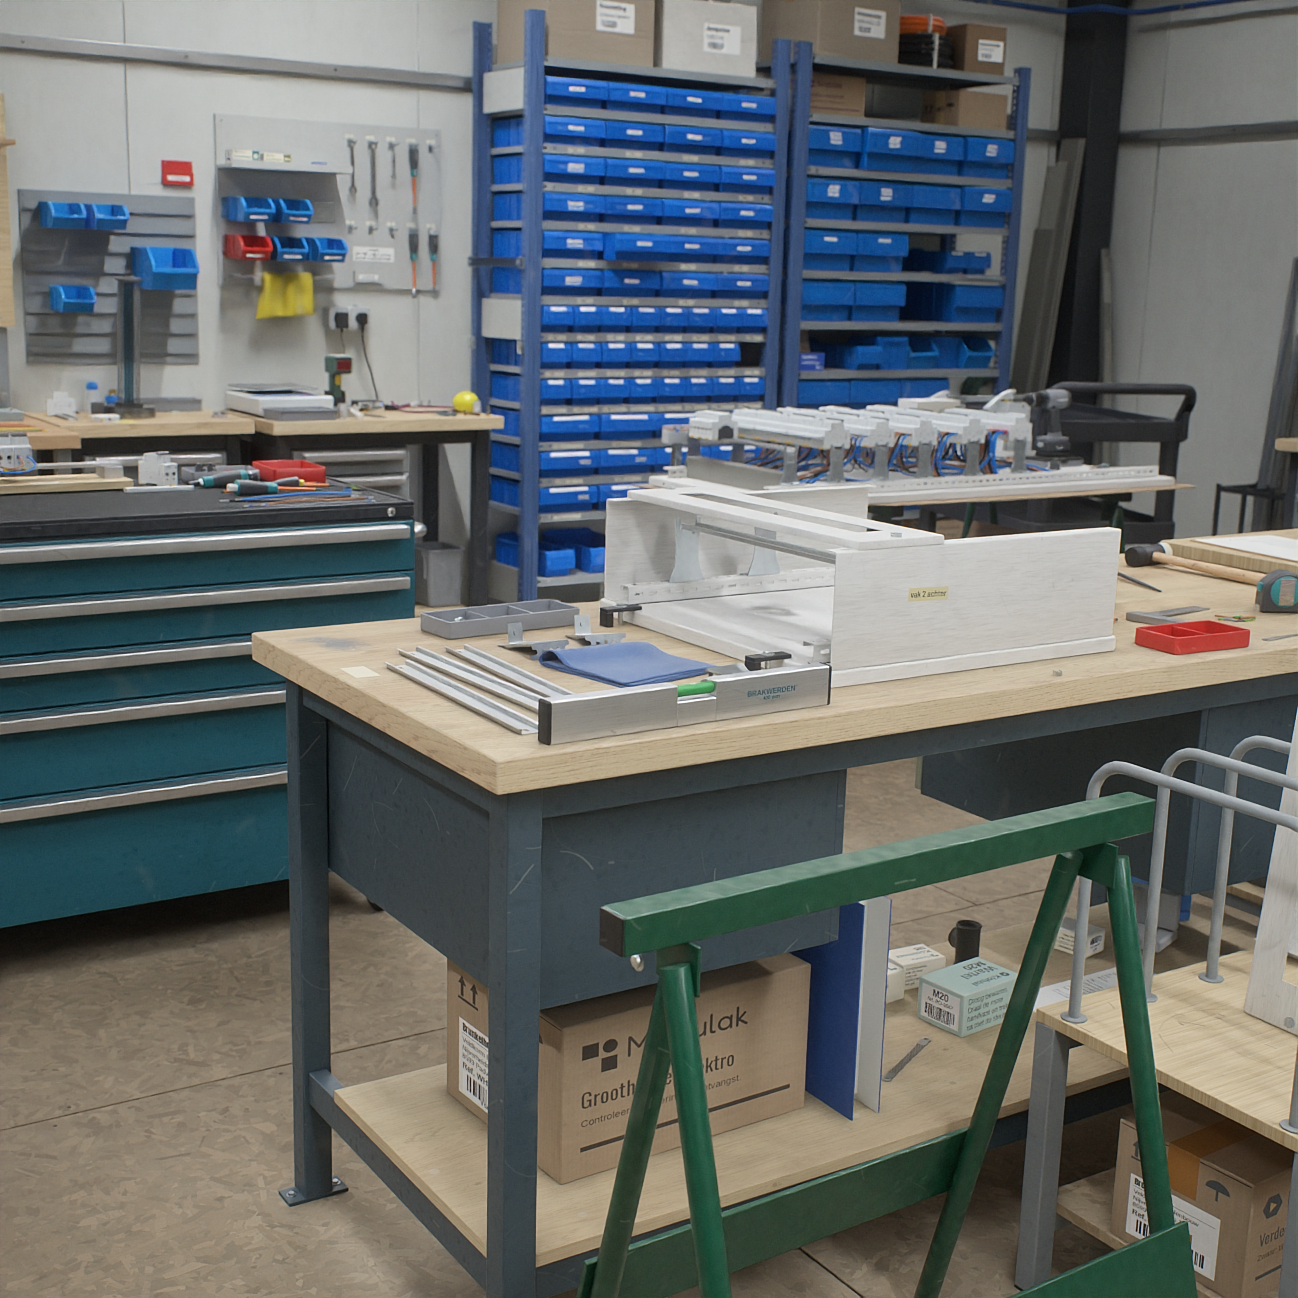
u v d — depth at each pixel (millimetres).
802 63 6221
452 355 6198
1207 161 7176
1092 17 7322
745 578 2767
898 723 2187
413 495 6221
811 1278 2453
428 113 5974
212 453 5374
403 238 5998
